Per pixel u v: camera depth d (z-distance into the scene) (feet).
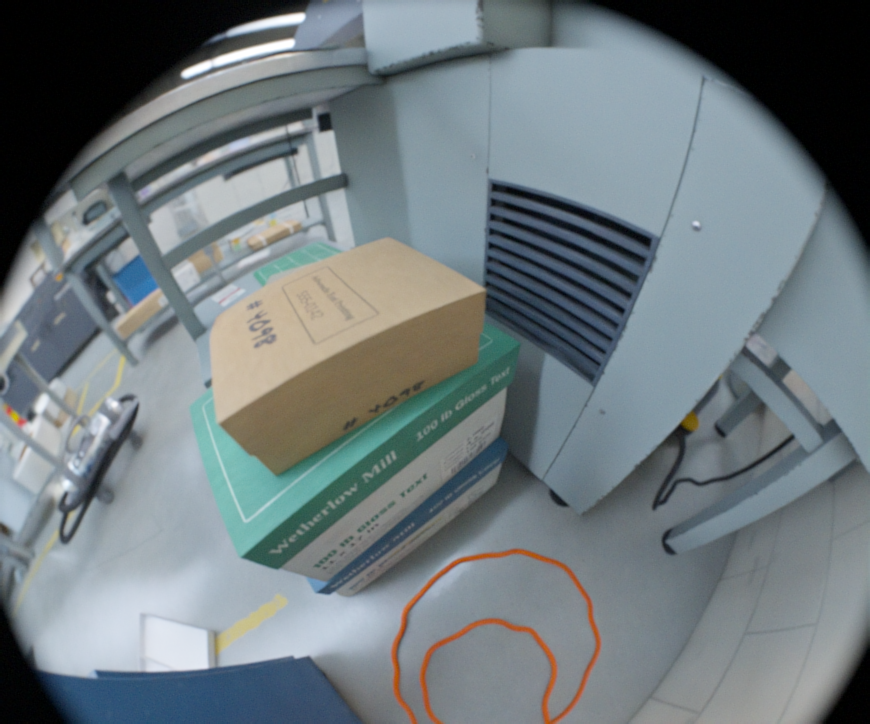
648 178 0.528
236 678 0.876
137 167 0.624
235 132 1.153
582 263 0.958
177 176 2.299
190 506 2.477
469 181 1.036
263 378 0.759
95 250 1.968
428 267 1.047
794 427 0.831
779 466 1.045
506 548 2.282
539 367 1.556
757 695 0.631
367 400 1.035
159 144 0.389
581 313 1.124
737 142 0.220
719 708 0.817
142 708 0.341
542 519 2.391
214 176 2.863
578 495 1.958
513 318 1.474
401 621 1.977
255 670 1.043
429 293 0.936
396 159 1.197
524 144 0.726
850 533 0.595
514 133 0.709
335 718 1.240
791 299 0.508
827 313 0.382
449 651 1.883
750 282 0.481
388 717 1.601
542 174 0.787
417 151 1.068
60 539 1.551
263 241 4.546
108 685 0.284
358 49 0.500
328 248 2.335
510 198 0.971
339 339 0.825
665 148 0.408
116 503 2.451
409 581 2.170
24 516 1.506
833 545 0.723
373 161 1.316
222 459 1.053
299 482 0.994
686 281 0.671
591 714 1.513
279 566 1.074
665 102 0.280
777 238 0.322
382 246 1.194
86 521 2.265
